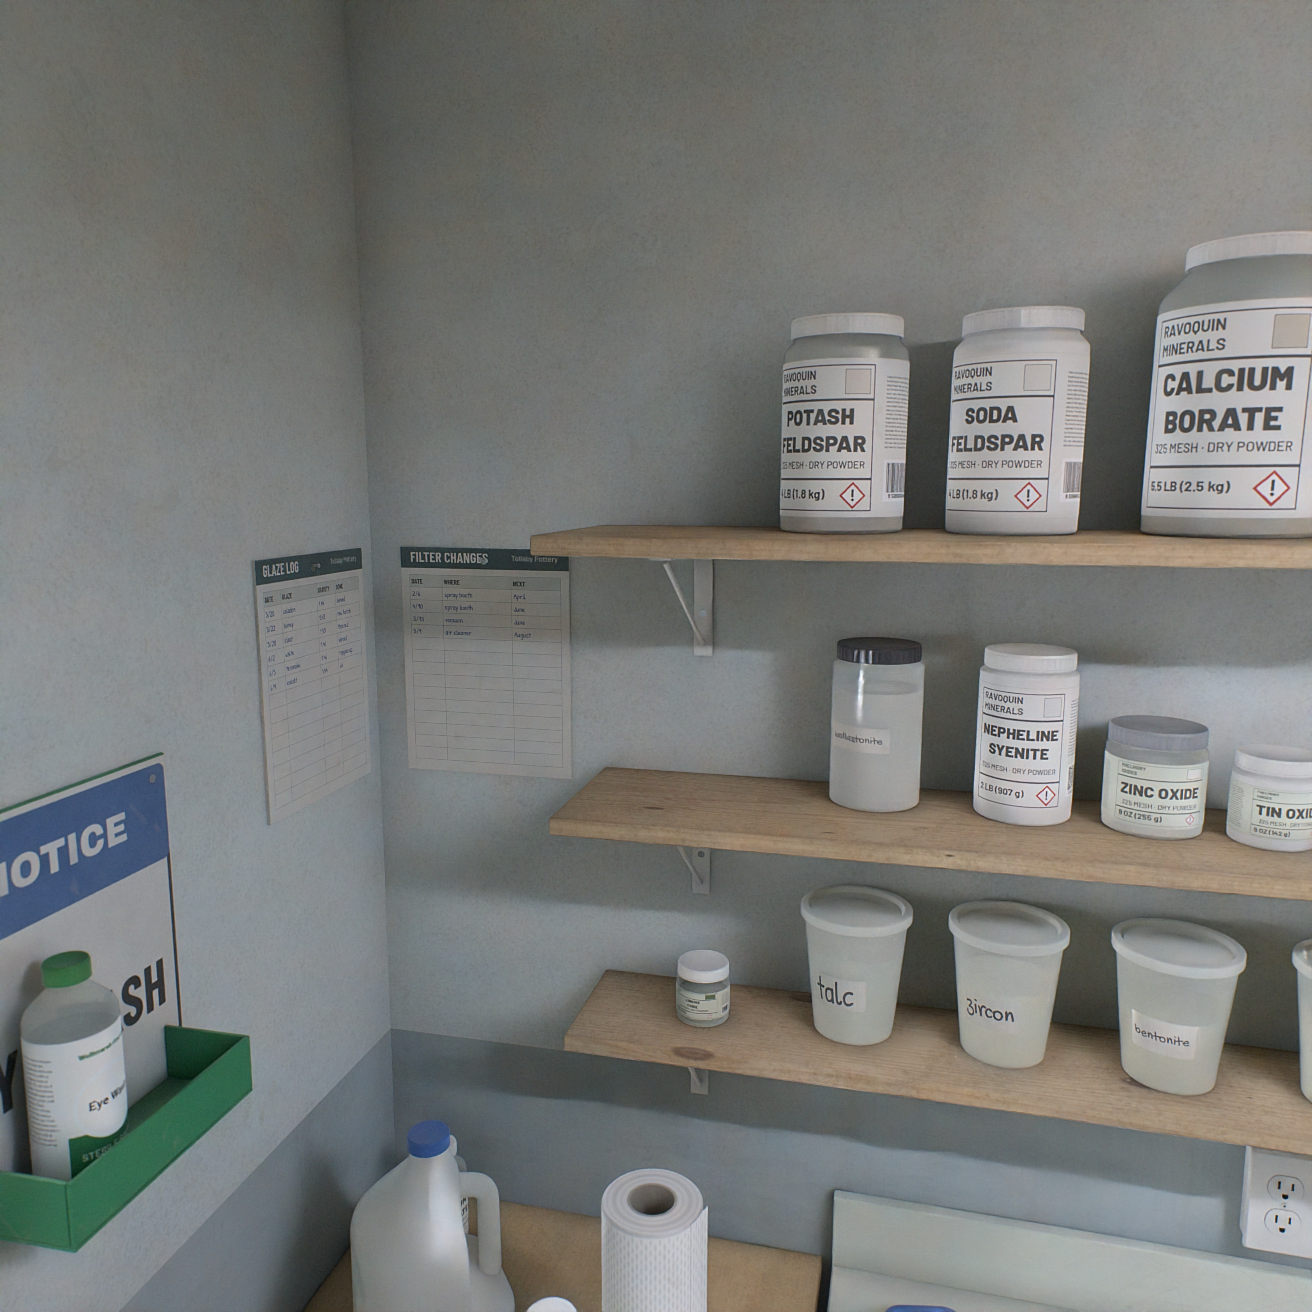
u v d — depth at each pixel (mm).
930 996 1254
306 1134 1248
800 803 1153
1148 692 1143
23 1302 857
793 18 1120
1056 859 989
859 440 1019
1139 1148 1225
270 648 1126
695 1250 989
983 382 997
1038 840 1038
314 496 1205
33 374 824
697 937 1313
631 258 1199
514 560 1285
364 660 1319
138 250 927
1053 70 1071
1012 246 1105
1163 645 1132
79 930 884
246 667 1096
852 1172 1314
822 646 1218
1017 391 982
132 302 922
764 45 1131
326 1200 1299
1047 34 1068
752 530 1115
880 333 1015
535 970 1374
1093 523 1129
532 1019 1386
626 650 1275
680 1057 1156
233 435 1061
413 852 1388
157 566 963
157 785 966
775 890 1279
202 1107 912
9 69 796
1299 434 927
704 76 1150
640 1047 1166
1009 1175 1267
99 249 884
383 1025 1420
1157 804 1034
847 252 1144
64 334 852
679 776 1256
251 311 1082
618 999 1266
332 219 1220
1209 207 1058
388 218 1258
